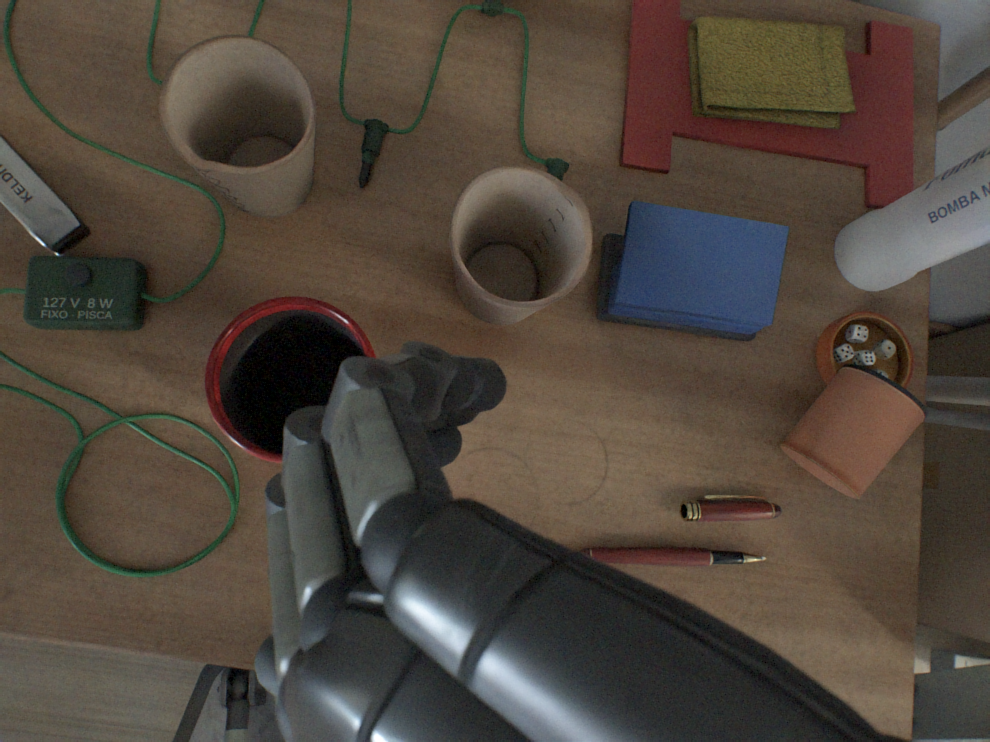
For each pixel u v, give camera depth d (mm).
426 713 82
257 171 345
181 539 391
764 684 72
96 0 436
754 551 433
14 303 400
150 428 398
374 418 106
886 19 513
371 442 101
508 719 79
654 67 474
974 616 1050
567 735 74
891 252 430
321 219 432
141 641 380
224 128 408
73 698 1006
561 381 435
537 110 464
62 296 385
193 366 407
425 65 459
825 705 73
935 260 417
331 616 95
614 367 441
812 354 460
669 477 434
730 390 449
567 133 464
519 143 458
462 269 351
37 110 420
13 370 394
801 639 428
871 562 442
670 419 440
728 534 433
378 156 439
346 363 119
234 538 395
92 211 414
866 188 484
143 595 384
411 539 84
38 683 1004
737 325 425
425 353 137
